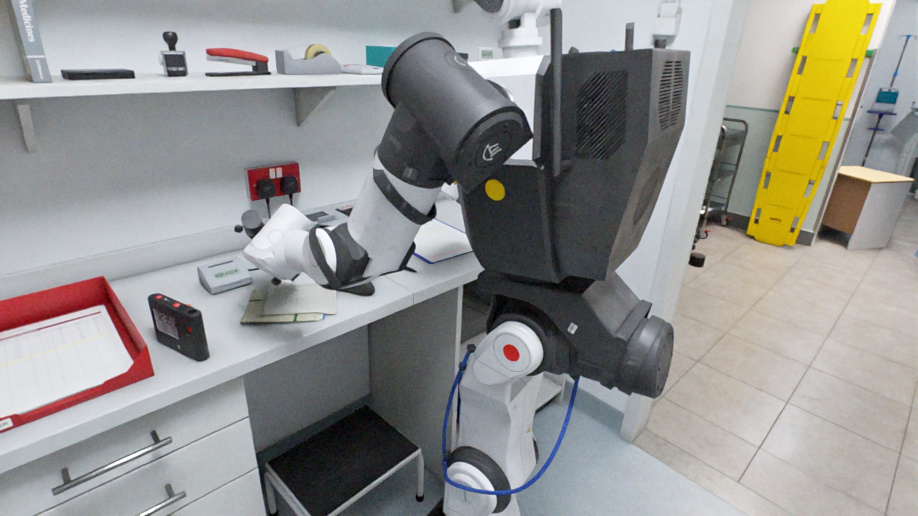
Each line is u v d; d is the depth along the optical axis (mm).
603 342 678
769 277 3303
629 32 714
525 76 563
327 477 1401
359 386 1857
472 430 914
